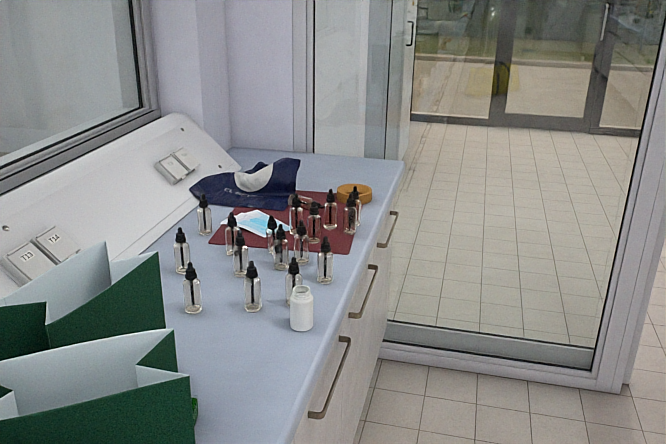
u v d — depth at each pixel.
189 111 2.201
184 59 2.132
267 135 2.438
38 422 0.714
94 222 1.547
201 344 1.237
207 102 2.220
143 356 0.875
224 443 0.990
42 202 1.469
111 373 0.865
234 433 1.011
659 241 2.313
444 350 2.650
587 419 2.376
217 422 1.034
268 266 1.548
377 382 2.561
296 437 1.233
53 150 1.701
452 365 2.644
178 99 2.193
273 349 1.226
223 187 1.990
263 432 1.014
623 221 2.271
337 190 1.953
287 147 2.438
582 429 2.326
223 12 2.273
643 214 2.228
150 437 0.786
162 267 1.533
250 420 1.040
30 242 1.361
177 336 1.261
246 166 2.260
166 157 1.898
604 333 2.442
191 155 2.004
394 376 2.599
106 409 0.744
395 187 2.121
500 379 2.592
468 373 2.626
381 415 2.378
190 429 0.806
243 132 2.456
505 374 2.602
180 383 0.774
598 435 2.298
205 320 1.318
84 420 0.738
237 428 1.022
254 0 2.253
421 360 2.670
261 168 2.166
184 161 1.954
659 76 2.057
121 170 1.748
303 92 2.344
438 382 2.567
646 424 2.356
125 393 0.748
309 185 2.088
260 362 1.186
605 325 2.429
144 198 1.742
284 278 1.492
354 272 1.528
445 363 2.648
